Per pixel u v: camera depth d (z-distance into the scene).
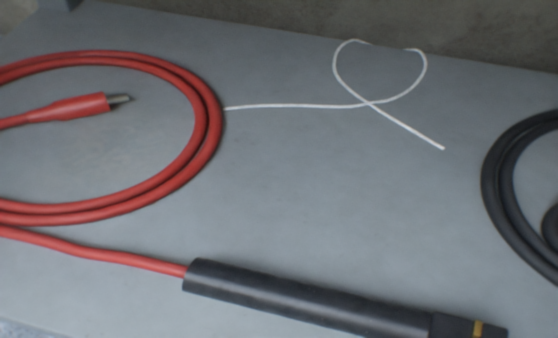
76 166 0.497
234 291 0.381
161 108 0.550
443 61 0.604
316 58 0.607
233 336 0.388
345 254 0.435
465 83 0.579
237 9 0.749
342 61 0.604
